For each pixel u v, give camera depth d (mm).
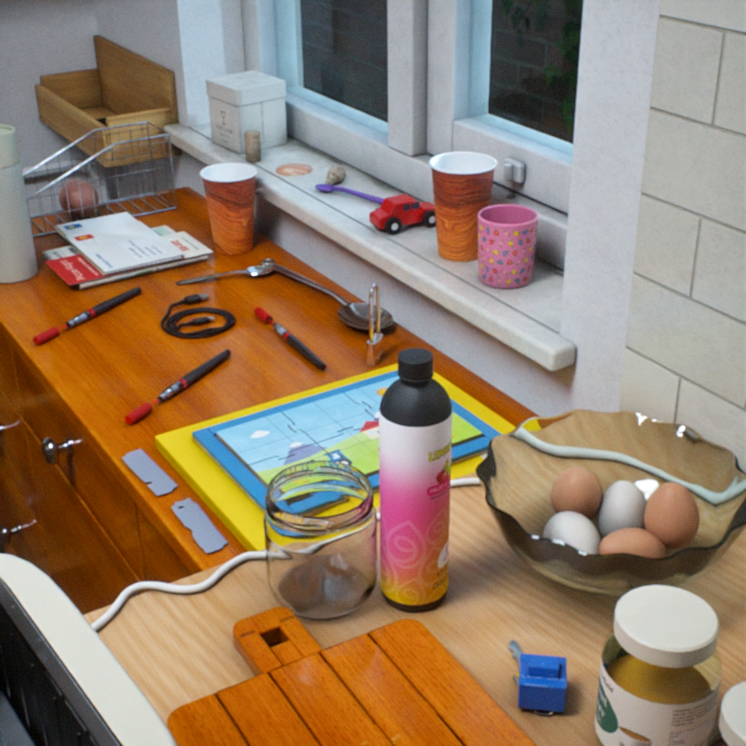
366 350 1382
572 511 938
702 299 1013
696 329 1029
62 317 1475
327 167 1717
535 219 1285
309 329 1436
